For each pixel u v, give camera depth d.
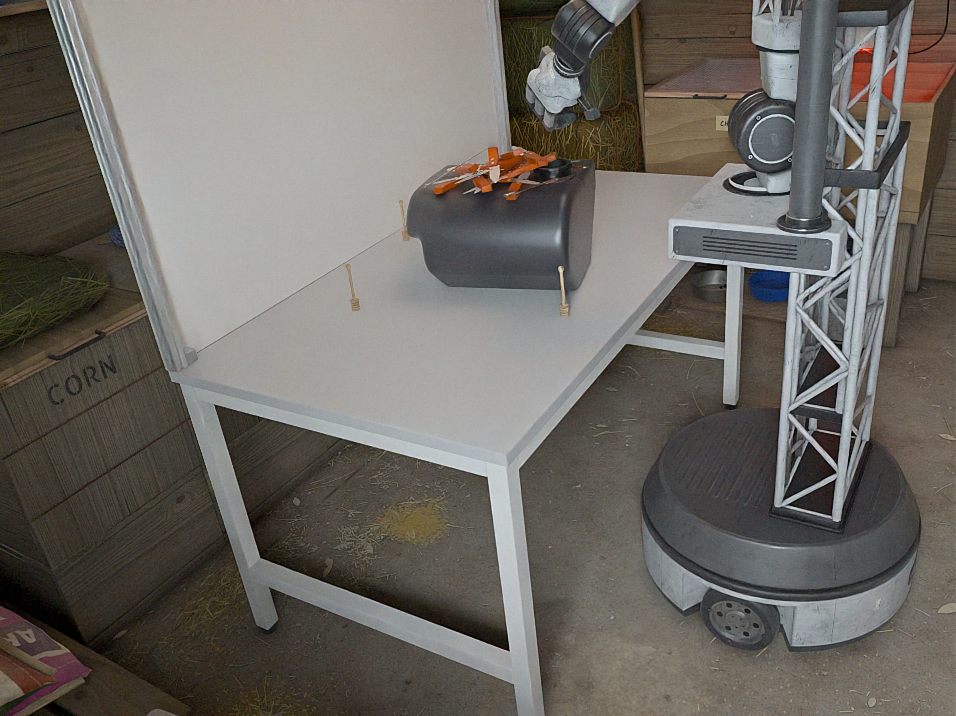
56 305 1.917
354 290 2.033
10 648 1.583
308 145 2.016
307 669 2.003
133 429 2.099
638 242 2.104
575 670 1.916
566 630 2.021
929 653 1.854
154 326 1.719
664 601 2.068
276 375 1.700
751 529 1.813
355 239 2.220
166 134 1.674
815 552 1.750
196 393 1.772
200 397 1.772
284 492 2.601
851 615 1.796
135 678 1.872
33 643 1.720
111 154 1.545
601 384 2.981
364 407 1.555
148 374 2.105
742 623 1.870
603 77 3.253
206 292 1.824
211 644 2.105
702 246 1.568
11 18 2.259
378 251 2.243
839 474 1.719
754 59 3.307
